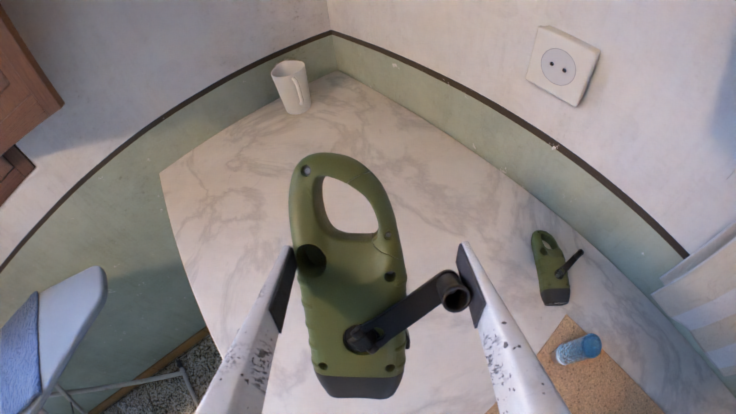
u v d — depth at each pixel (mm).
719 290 180
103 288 425
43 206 396
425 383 341
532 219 473
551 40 277
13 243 346
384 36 572
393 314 120
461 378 339
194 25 469
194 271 457
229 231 503
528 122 425
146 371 1013
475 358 353
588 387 296
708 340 211
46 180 380
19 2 155
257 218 516
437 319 392
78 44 302
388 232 125
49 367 298
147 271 766
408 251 458
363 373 129
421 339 377
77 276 434
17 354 286
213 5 466
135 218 641
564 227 458
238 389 62
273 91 731
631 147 289
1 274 329
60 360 315
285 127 667
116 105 446
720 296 180
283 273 107
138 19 370
